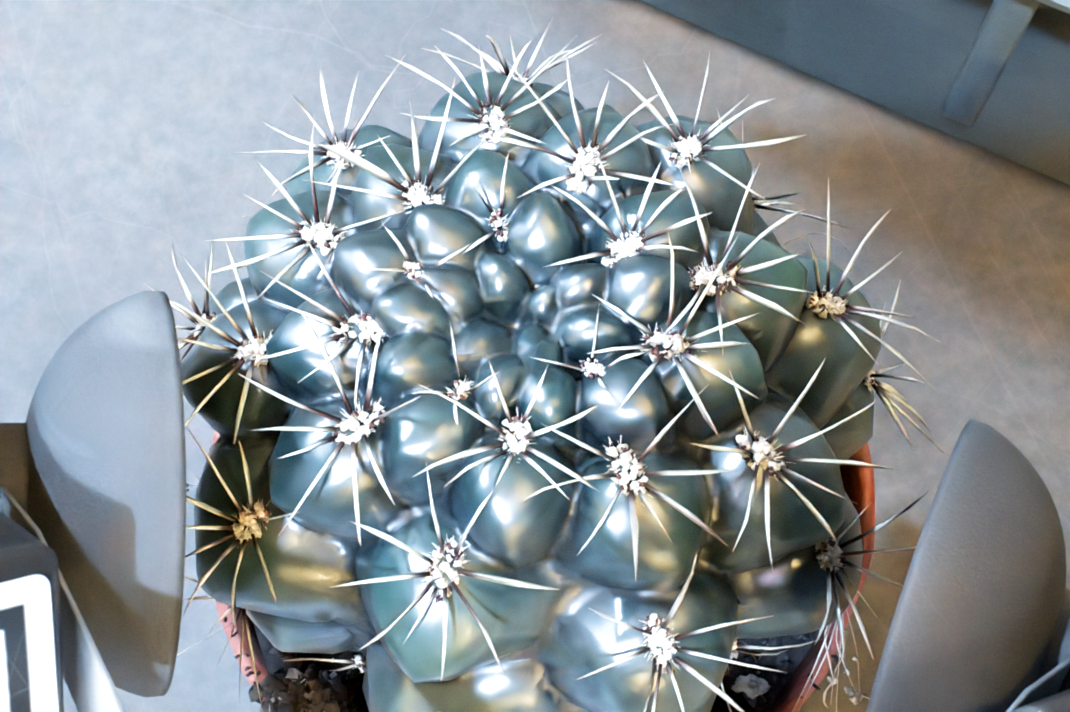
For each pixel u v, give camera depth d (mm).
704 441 159
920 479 258
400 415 152
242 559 163
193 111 284
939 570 138
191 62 286
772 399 163
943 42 326
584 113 169
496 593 153
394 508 157
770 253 162
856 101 278
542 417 152
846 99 278
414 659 154
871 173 273
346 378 157
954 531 139
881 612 253
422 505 158
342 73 284
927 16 319
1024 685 143
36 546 123
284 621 173
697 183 170
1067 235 268
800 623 169
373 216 164
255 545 161
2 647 123
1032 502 145
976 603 138
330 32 286
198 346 169
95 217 279
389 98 282
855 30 340
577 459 157
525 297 159
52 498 141
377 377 154
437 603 153
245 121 283
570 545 155
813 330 167
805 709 249
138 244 277
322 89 178
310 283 165
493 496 150
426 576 152
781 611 167
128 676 146
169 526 137
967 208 270
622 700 158
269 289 167
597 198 165
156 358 142
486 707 164
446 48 284
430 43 285
